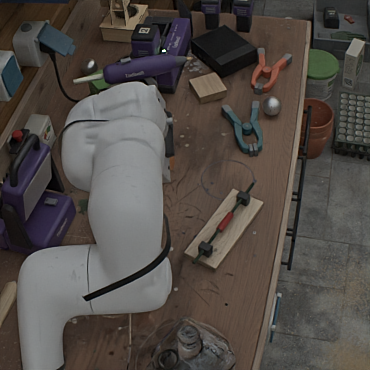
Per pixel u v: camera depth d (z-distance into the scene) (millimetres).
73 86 1554
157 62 1245
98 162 694
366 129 2291
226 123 1355
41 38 1334
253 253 1124
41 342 690
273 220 1160
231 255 1133
